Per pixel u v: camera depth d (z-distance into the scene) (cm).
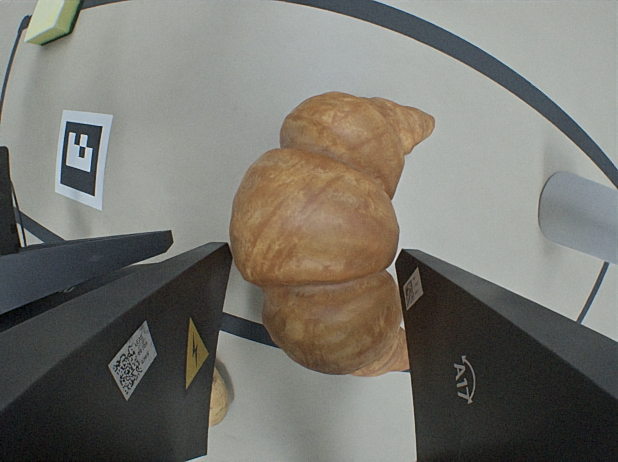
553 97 14.1
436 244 17.4
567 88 13.7
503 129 15.1
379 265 8.3
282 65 14.1
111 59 13.0
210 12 12.7
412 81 14.4
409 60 14.0
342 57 14.0
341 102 8.4
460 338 5.1
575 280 18.8
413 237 17.2
